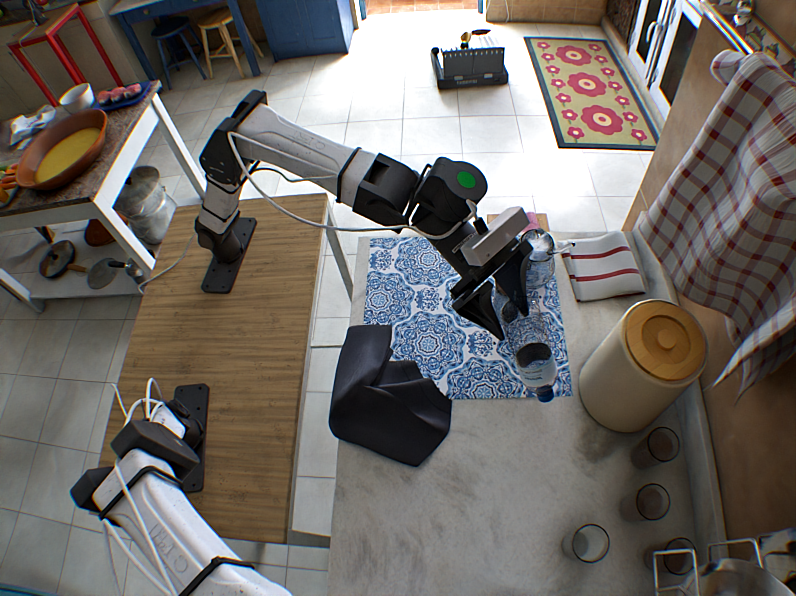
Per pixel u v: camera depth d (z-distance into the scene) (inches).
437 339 32.78
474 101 101.98
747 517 19.45
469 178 20.63
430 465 28.22
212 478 28.14
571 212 82.01
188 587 10.70
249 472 28.22
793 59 15.54
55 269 78.21
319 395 68.09
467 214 21.60
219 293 35.93
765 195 14.09
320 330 73.93
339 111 104.47
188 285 36.72
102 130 53.53
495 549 25.10
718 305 20.86
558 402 29.49
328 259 81.33
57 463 64.67
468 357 31.82
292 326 33.70
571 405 29.28
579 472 26.93
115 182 58.25
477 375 31.06
